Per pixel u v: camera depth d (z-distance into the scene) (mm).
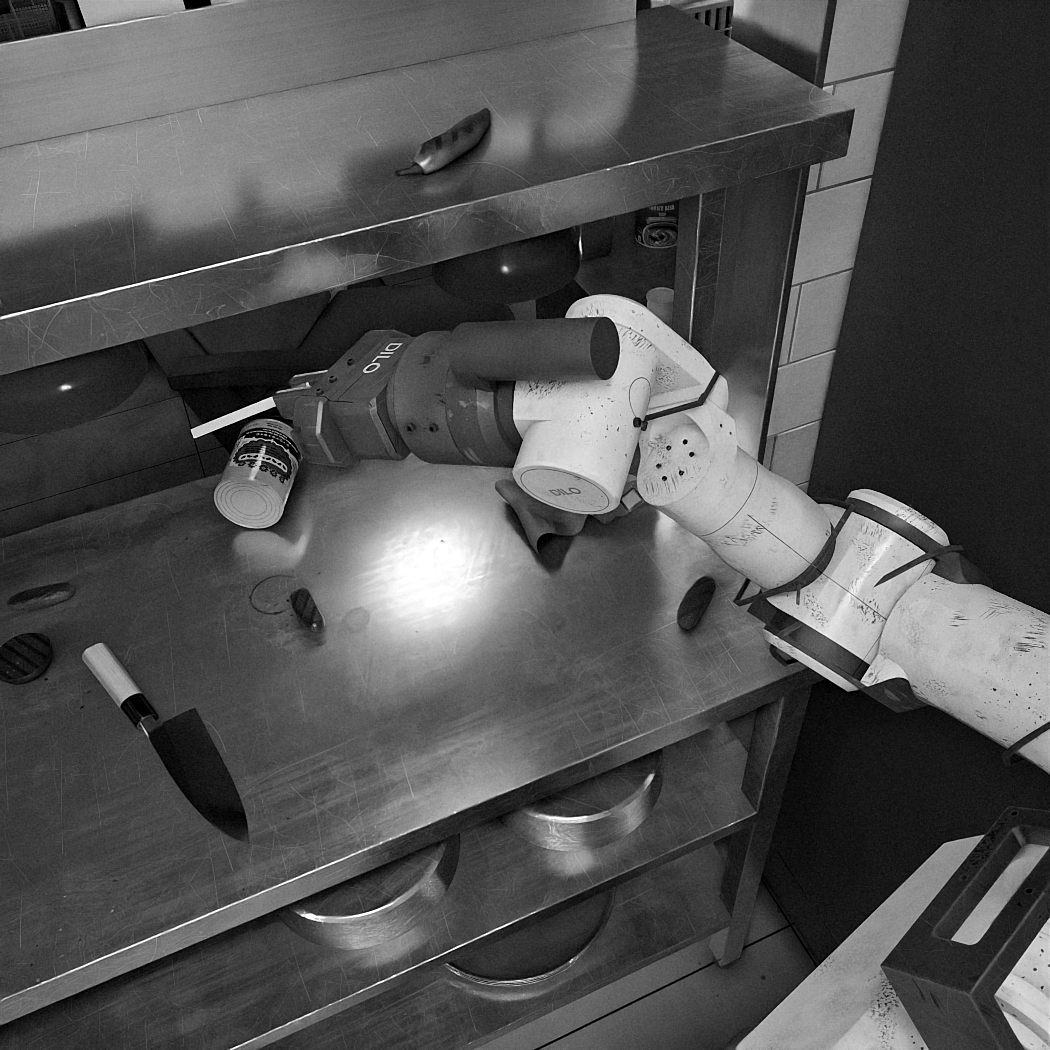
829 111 758
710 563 1126
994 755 1022
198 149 766
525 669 1030
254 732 990
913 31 813
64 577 1161
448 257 700
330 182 712
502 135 756
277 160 744
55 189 727
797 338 1038
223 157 753
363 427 631
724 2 3612
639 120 764
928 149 839
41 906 870
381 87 840
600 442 538
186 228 672
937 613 632
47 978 824
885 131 880
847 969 454
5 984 822
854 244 982
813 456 1186
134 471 2691
